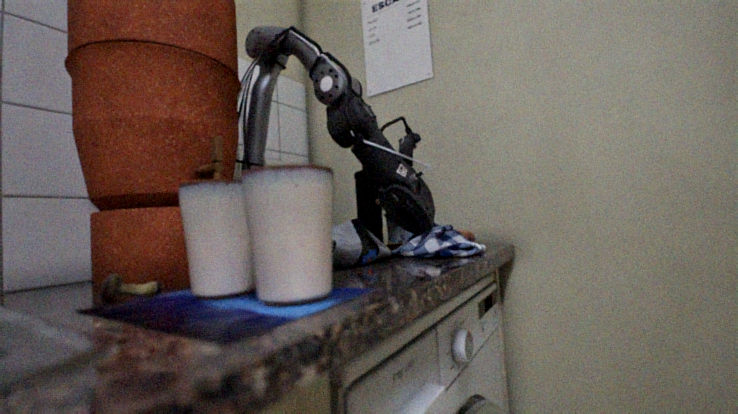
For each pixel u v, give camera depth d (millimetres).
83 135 469
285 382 204
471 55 873
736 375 608
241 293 370
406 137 719
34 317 319
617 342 705
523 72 806
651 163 677
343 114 594
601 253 721
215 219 353
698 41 639
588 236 734
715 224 626
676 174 656
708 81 632
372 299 318
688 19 647
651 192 677
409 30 965
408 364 421
